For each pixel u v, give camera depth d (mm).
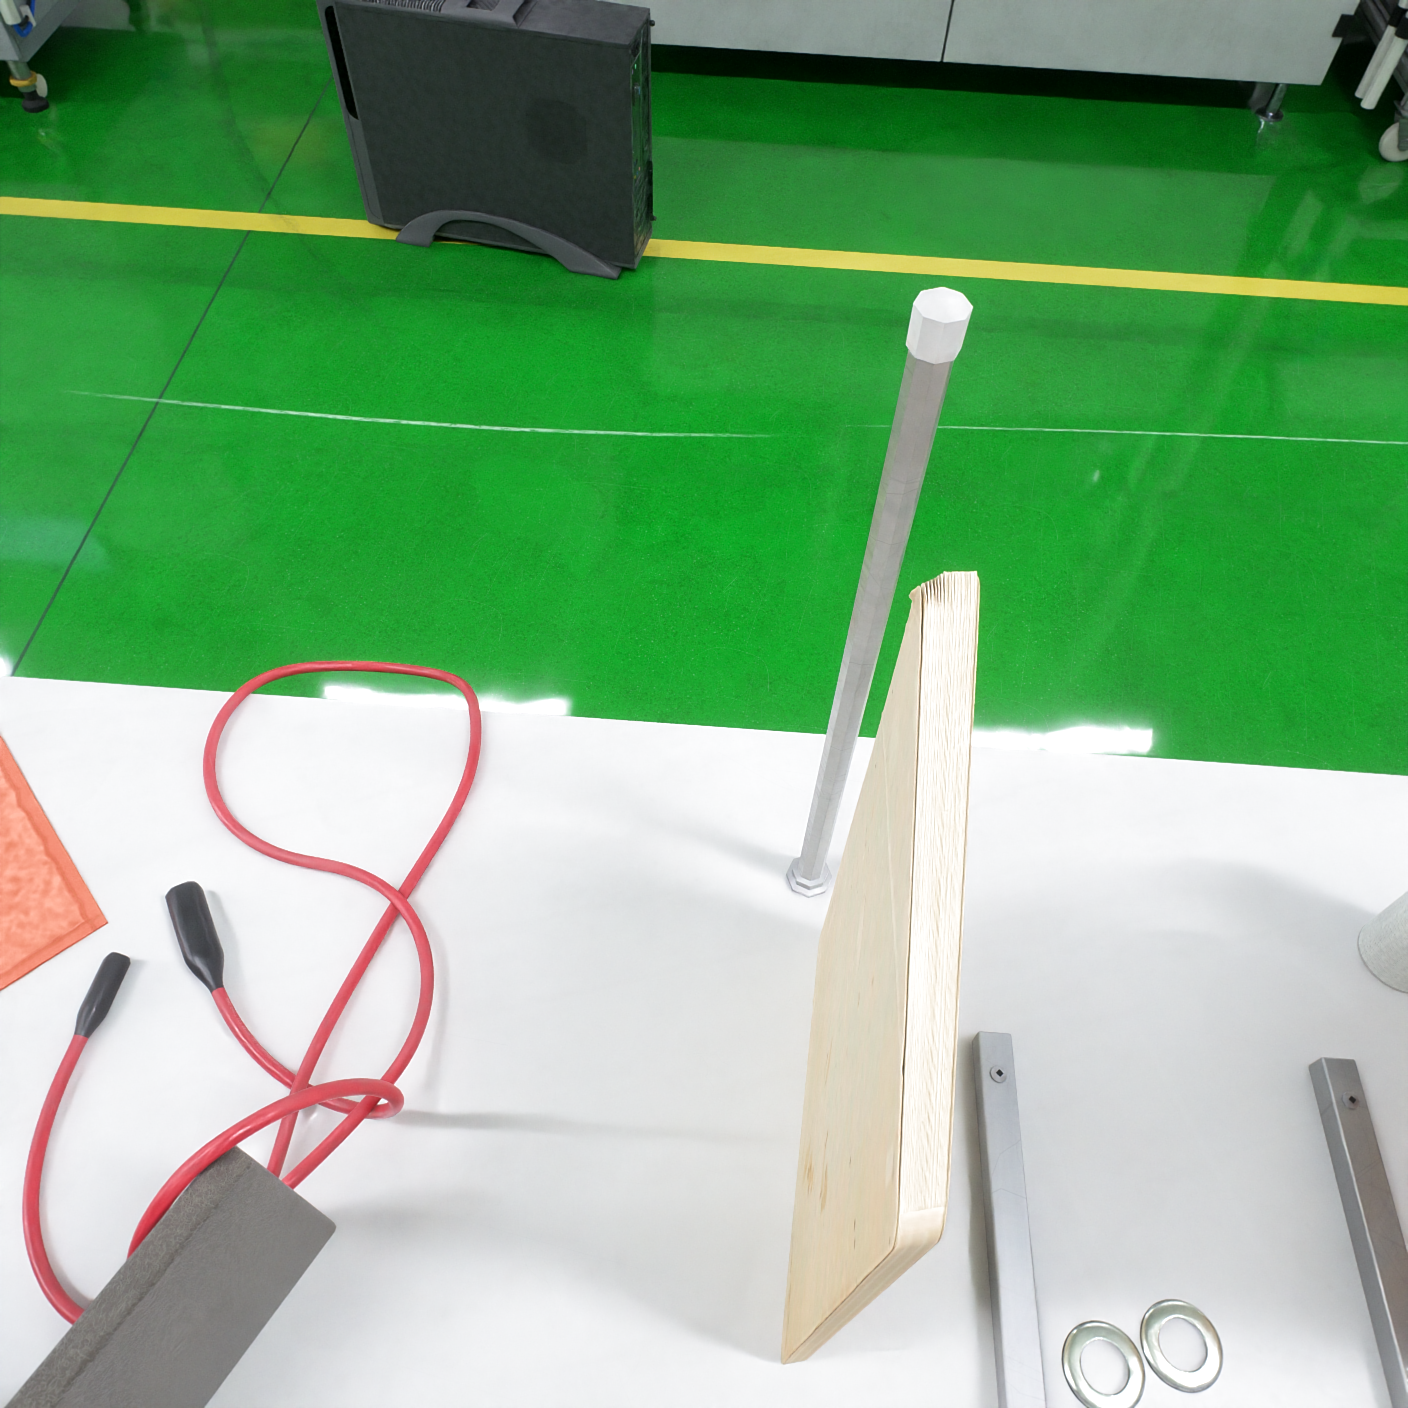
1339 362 2299
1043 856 442
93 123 2696
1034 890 434
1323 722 1766
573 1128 377
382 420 2109
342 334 2257
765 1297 349
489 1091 383
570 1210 362
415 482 2017
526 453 2070
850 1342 343
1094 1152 377
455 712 474
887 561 279
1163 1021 405
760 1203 365
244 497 1983
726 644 1822
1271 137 2822
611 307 2334
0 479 1991
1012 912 428
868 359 2260
